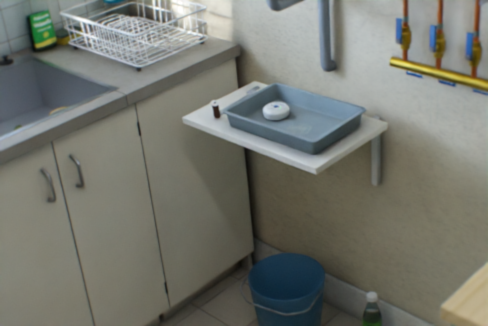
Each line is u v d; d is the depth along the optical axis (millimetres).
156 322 2728
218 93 2537
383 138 2281
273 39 2434
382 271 2518
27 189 2109
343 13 2195
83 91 2389
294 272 2677
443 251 2297
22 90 2539
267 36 2447
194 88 2452
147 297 2570
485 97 1982
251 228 2866
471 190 2133
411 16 2039
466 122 2054
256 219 2883
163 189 2481
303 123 2205
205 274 2751
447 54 2009
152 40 2500
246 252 2885
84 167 2227
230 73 2550
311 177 2573
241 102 2248
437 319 2431
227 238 2782
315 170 1993
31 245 2171
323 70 2285
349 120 2095
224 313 2764
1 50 2567
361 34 2180
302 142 2045
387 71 2169
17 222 2116
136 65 2355
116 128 2271
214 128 2229
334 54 2281
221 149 2624
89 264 2346
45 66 2493
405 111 2182
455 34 1968
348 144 2085
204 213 2655
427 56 2055
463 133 2075
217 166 2634
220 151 2624
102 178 2287
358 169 2405
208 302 2823
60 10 2685
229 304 2804
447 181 2179
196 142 2528
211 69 2482
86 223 2292
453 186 2172
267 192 2771
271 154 2090
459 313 1359
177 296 2677
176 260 2621
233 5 2498
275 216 2795
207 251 2723
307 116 2241
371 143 2294
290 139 2072
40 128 2086
